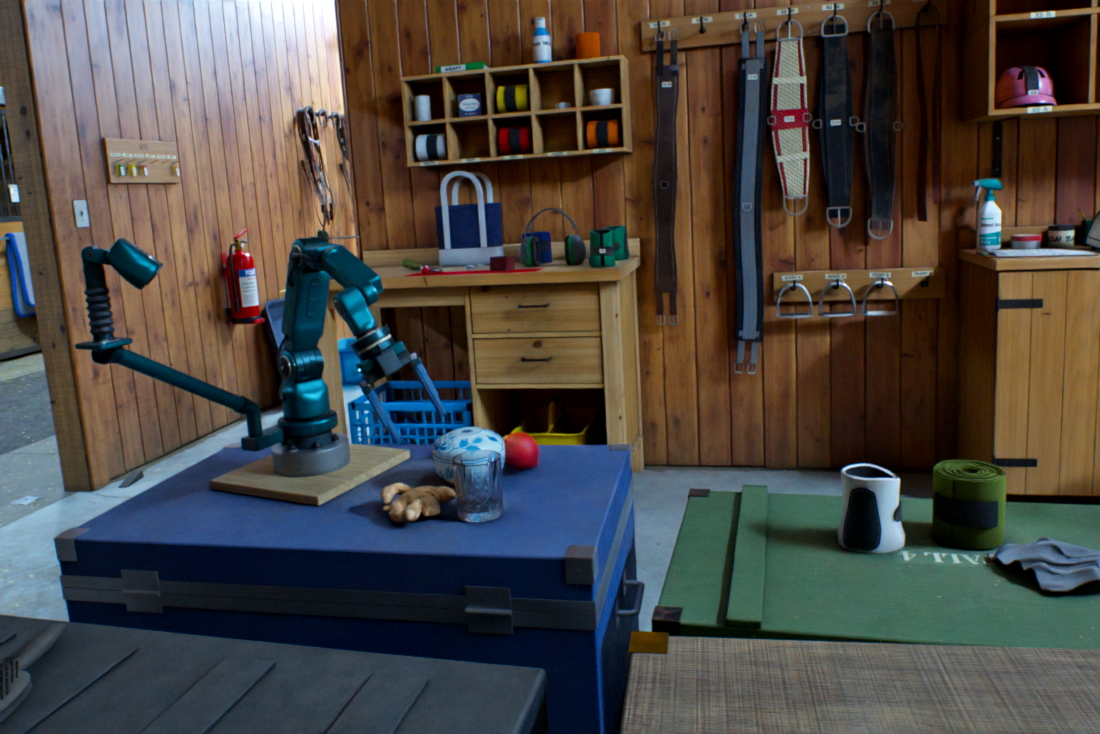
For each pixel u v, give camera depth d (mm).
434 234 3416
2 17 3177
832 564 1312
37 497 3427
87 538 1344
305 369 1540
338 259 1403
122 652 1006
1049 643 1052
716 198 3132
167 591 1322
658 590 2329
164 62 3972
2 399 5496
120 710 894
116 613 1353
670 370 3286
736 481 3150
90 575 1351
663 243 3144
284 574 1272
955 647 842
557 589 1182
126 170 3688
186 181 4122
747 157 3013
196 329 4179
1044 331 2522
